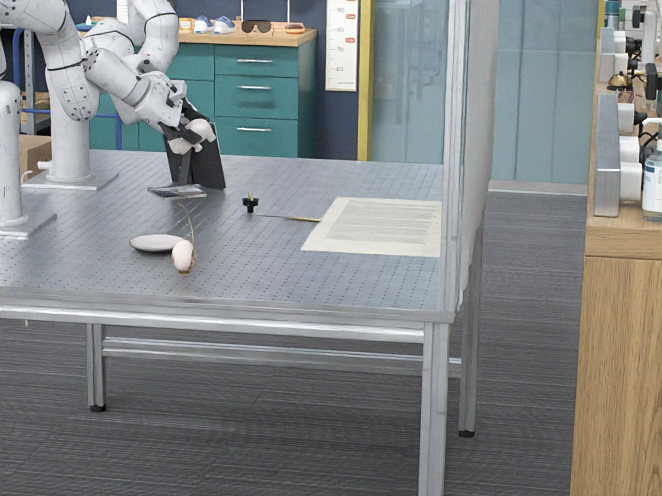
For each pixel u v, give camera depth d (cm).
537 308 564.7
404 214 355.7
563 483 400.1
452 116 268.3
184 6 784.1
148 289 287.1
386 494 390.7
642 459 293.0
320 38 775.6
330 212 356.3
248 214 352.9
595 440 293.7
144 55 380.9
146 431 432.0
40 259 308.0
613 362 289.5
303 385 473.8
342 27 771.4
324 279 296.6
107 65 330.9
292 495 389.0
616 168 289.7
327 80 779.1
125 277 295.4
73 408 449.5
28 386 468.1
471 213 307.8
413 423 442.3
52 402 454.3
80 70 326.6
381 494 390.7
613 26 580.1
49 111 655.9
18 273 296.9
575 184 799.8
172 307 284.8
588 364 290.5
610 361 289.6
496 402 461.5
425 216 354.0
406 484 397.5
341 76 777.4
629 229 283.0
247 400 459.2
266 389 469.4
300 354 433.0
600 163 294.6
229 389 468.8
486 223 704.3
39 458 410.5
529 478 403.0
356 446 423.5
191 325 285.0
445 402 281.4
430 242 328.5
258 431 433.6
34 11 309.6
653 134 389.7
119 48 379.6
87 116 332.8
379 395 465.9
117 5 751.7
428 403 281.9
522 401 462.9
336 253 317.5
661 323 286.1
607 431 292.9
